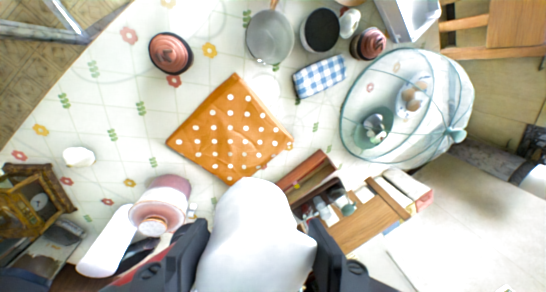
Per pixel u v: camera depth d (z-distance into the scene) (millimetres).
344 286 60
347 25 273
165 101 288
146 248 389
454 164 1642
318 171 456
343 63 326
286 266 87
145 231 275
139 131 300
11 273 229
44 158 273
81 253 398
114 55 238
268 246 82
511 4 301
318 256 90
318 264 89
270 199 120
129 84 262
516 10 300
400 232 1526
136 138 304
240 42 277
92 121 270
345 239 528
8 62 633
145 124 297
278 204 121
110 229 304
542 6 268
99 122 274
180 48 220
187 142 326
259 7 260
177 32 247
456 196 1448
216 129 331
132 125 292
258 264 83
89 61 233
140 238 423
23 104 717
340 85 362
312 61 322
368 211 544
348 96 372
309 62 322
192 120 309
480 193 1348
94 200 338
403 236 1489
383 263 1013
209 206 429
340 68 328
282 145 370
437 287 1122
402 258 1377
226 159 369
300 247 86
